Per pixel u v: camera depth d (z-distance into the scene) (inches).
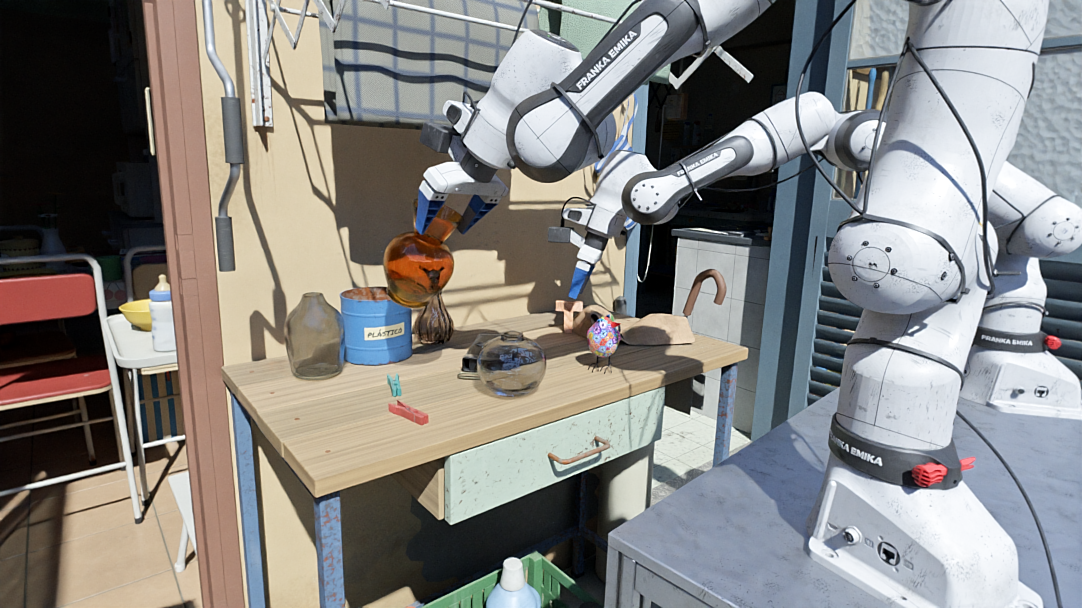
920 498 23.14
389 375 38.72
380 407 34.86
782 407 97.76
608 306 65.58
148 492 82.02
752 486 31.19
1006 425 39.74
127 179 103.07
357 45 35.33
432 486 33.09
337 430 31.67
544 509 64.35
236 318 41.47
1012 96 20.61
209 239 39.35
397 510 52.59
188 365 40.40
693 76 222.72
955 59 20.74
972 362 44.21
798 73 89.88
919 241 20.14
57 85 155.92
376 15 35.66
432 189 31.97
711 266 108.40
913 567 22.68
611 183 48.12
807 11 87.84
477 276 53.78
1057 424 40.10
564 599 63.89
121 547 70.22
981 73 20.45
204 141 38.20
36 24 151.22
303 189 42.90
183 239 38.39
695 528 27.37
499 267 55.18
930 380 23.05
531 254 57.35
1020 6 19.85
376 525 51.48
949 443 24.24
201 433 41.07
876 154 23.58
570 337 50.41
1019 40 20.10
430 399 36.25
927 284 20.28
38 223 158.15
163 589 63.57
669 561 25.00
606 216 48.50
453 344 47.55
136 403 77.65
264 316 42.63
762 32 193.19
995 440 37.40
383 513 51.73
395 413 33.84
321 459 28.53
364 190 45.76
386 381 39.05
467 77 40.38
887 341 24.25
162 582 64.62
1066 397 41.76
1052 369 41.85
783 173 93.41
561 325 54.19
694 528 27.37
